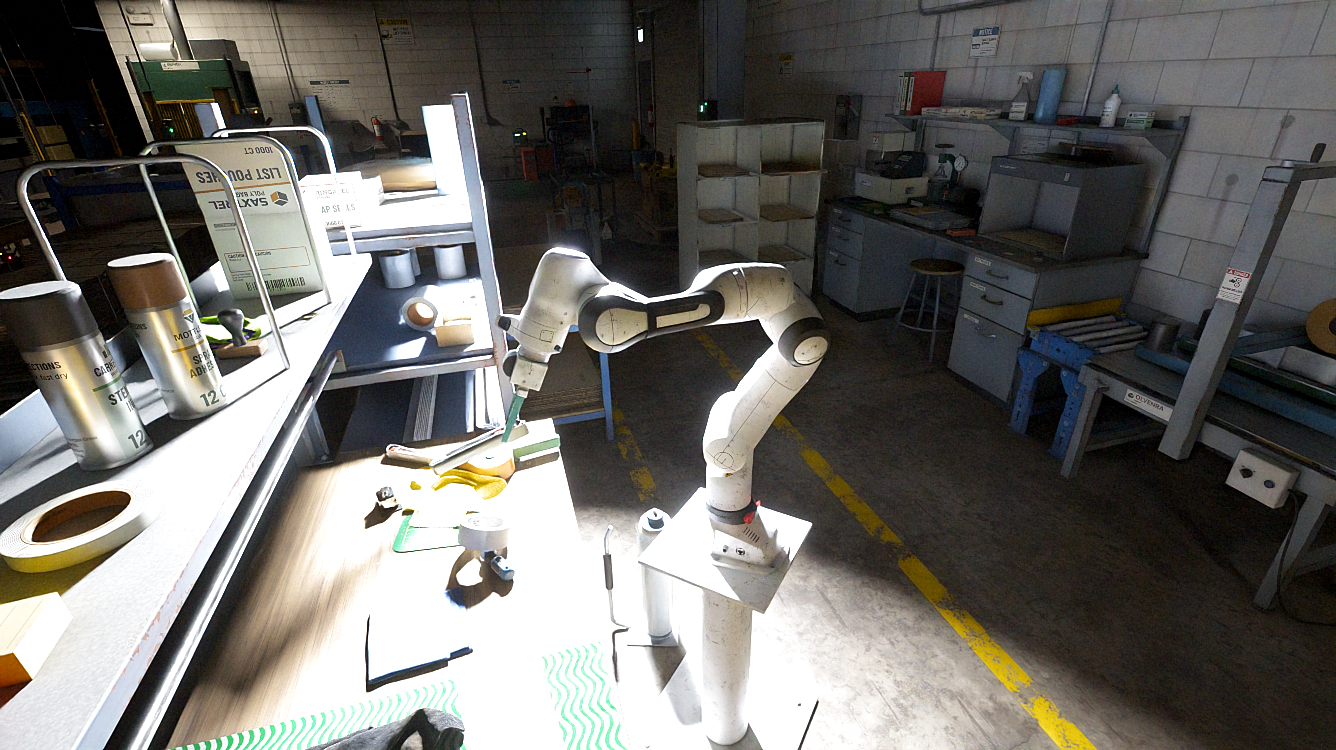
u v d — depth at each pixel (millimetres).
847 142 5844
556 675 1049
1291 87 2619
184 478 654
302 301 1188
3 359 2520
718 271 1111
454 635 1125
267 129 1285
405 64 11693
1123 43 3260
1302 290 2685
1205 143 2961
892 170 4568
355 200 1634
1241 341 2248
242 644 1128
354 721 983
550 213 6148
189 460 686
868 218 4530
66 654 452
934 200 4383
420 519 1432
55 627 463
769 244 5494
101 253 3114
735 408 1339
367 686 1041
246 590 1249
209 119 1398
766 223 5401
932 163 4780
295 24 10977
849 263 4801
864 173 4797
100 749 408
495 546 1287
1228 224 2918
